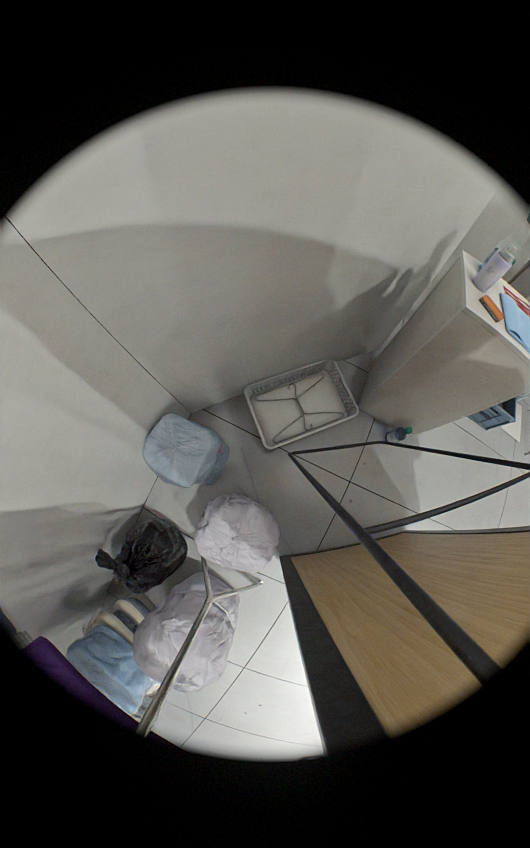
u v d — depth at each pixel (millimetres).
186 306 521
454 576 331
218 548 762
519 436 1190
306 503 1101
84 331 404
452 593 270
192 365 787
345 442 1173
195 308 541
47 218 179
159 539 878
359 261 553
